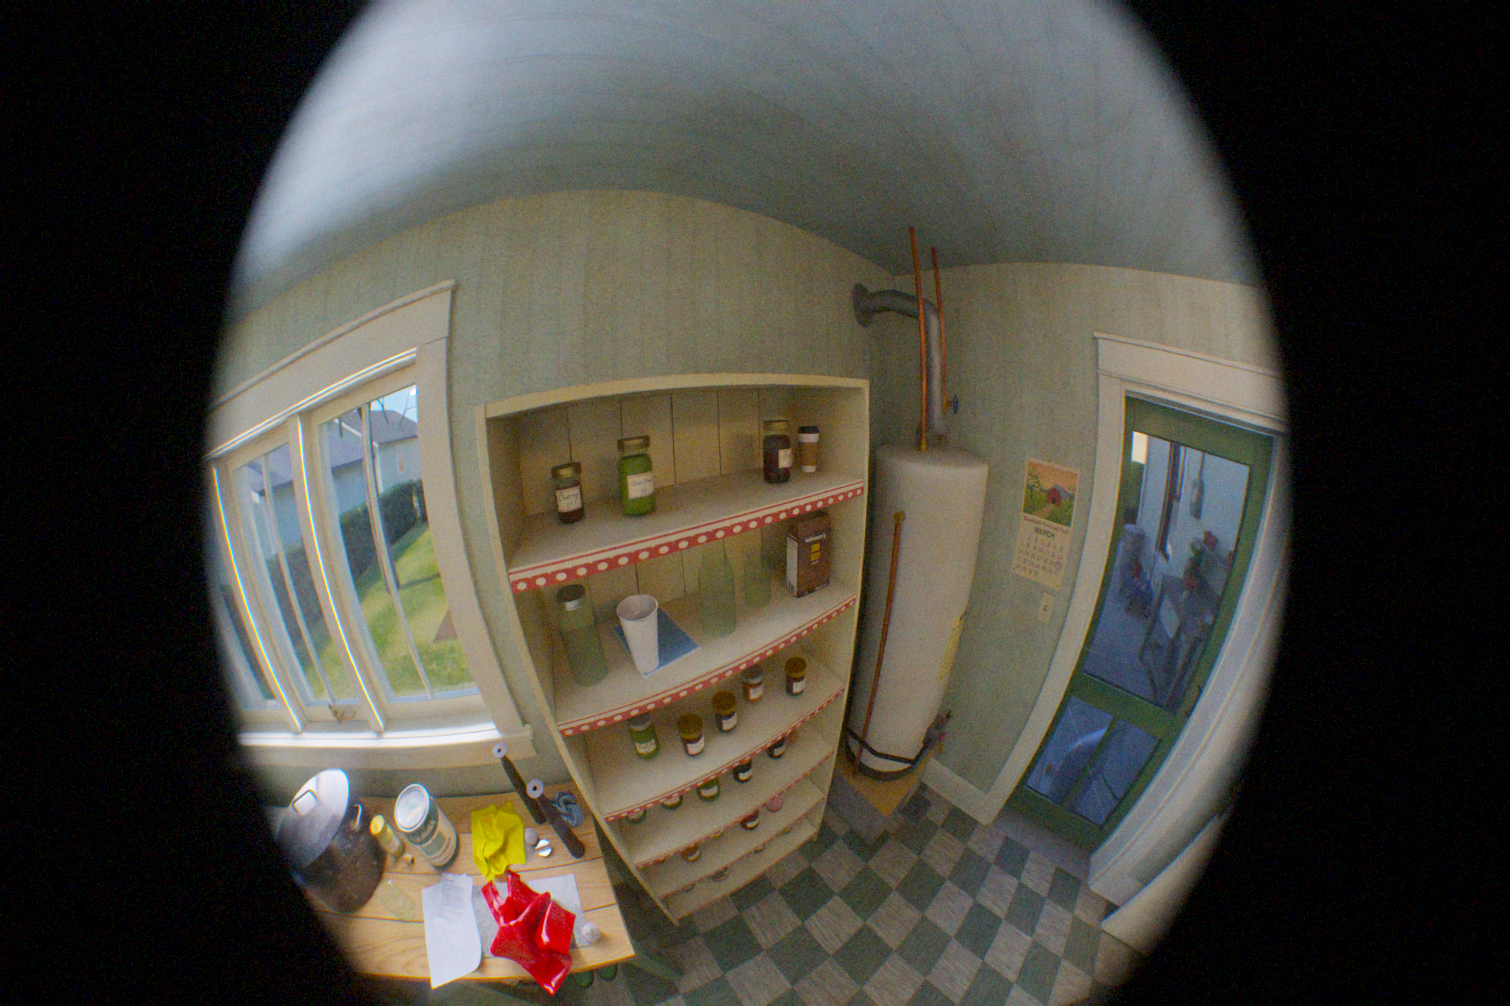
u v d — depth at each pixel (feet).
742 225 2.881
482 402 1.869
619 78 0.943
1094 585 2.065
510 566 1.365
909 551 3.180
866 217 2.800
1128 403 1.642
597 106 1.103
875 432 4.556
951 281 3.569
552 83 0.764
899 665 3.409
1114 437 1.722
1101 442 1.916
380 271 0.888
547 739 2.483
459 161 0.849
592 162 1.640
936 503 2.907
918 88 0.928
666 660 2.221
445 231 1.263
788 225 3.181
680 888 2.463
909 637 3.285
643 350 2.607
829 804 4.737
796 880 3.434
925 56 0.673
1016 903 1.432
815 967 1.932
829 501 2.547
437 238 1.229
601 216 2.118
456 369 1.664
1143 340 1.062
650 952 1.447
